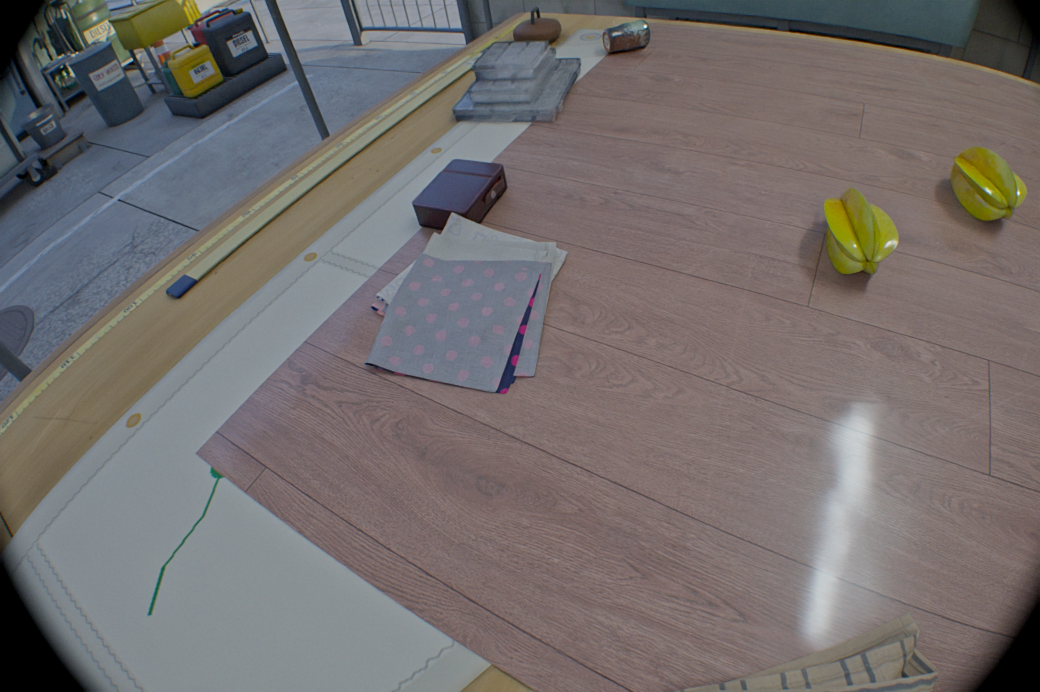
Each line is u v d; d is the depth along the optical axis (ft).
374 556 1.174
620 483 1.229
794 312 1.524
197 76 10.224
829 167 2.019
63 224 8.231
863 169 1.987
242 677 1.008
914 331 1.416
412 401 1.471
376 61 11.290
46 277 7.095
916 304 1.482
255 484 1.339
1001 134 2.086
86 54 10.072
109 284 6.664
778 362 1.409
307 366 1.613
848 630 0.939
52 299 6.648
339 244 2.053
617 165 2.197
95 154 10.332
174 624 1.092
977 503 1.058
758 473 1.200
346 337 1.681
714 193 1.979
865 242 1.469
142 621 1.099
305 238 2.117
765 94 2.514
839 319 1.483
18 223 8.713
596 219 1.953
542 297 1.658
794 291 1.581
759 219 1.840
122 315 1.931
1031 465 1.087
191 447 1.449
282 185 2.462
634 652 0.976
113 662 1.026
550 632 1.022
